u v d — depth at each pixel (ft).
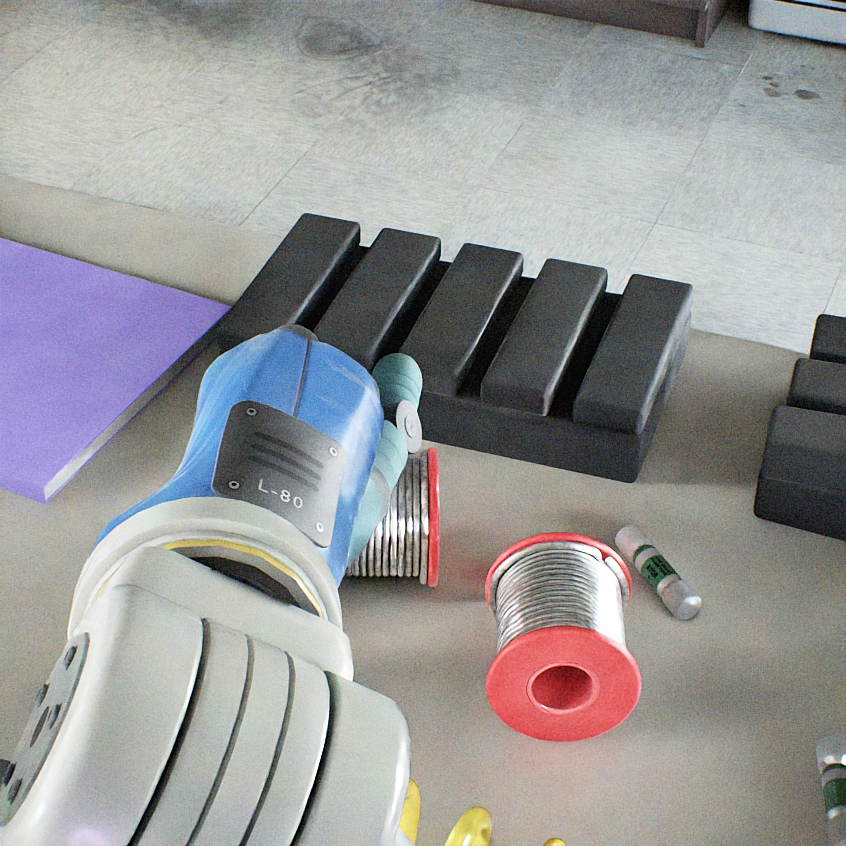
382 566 2.688
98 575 1.492
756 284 9.669
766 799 2.435
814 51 11.820
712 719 2.547
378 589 2.744
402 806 1.271
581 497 2.919
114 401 3.042
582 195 10.359
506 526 2.861
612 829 2.392
